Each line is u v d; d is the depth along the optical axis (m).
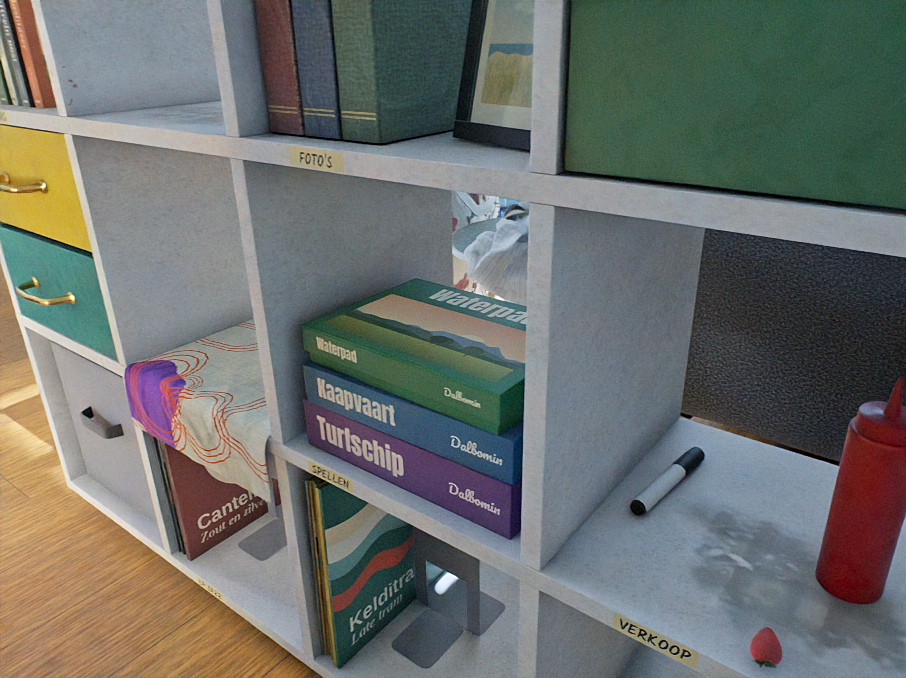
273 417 0.852
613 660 0.924
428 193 0.968
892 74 0.363
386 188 0.898
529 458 0.610
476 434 0.672
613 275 0.624
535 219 0.523
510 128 0.602
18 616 1.192
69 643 1.137
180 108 0.991
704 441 0.849
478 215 1.552
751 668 0.550
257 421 0.905
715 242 1.239
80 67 0.916
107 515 1.354
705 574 0.645
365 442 0.785
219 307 1.177
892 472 0.550
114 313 1.033
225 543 1.245
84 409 1.286
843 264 1.123
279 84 0.696
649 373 0.766
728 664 0.554
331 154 0.633
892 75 0.363
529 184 0.516
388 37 0.616
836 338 1.167
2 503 1.481
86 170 0.953
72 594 1.237
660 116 0.444
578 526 0.703
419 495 0.757
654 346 0.758
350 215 0.859
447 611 1.088
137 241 1.035
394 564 1.041
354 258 0.882
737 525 0.706
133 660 1.104
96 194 0.971
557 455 0.620
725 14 0.401
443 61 0.681
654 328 0.744
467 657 1.010
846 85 0.377
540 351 0.563
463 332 0.761
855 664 0.552
